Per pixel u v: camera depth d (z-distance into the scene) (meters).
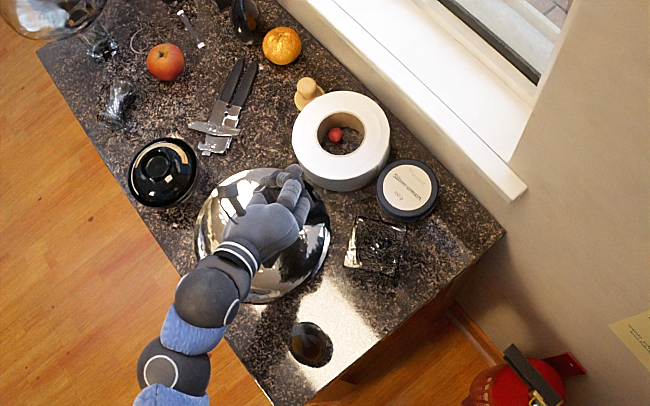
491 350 1.454
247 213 0.719
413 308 0.821
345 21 0.799
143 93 1.009
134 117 0.994
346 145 0.922
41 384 1.661
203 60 1.016
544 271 0.822
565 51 0.453
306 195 0.787
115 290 1.737
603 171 0.521
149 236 1.784
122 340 1.679
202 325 0.625
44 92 2.043
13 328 1.736
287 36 0.944
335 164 0.854
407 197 0.844
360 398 1.540
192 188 0.865
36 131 1.986
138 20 1.072
